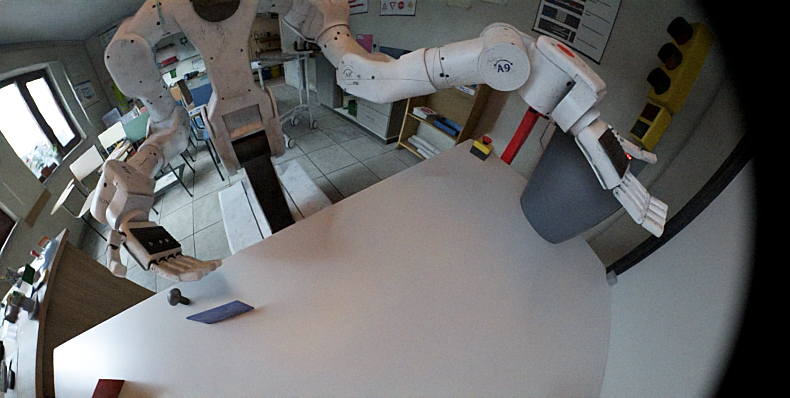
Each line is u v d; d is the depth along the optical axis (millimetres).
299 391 172
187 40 1903
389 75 264
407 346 210
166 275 164
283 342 216
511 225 344
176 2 127
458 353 193
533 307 211
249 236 703
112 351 132
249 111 449
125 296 505
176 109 356
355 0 1358
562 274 238
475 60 156
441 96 1327
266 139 528
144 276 863
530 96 140
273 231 690
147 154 273
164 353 170
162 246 193
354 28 1669
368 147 1830
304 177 935
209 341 202
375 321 237
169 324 204
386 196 398
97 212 141
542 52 84
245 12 223
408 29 1181
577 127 92
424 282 273
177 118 359
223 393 155
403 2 1006
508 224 346
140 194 192
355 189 1418
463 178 452
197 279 173
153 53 221
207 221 1203
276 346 211
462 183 438
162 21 139
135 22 103
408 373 185
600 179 75
